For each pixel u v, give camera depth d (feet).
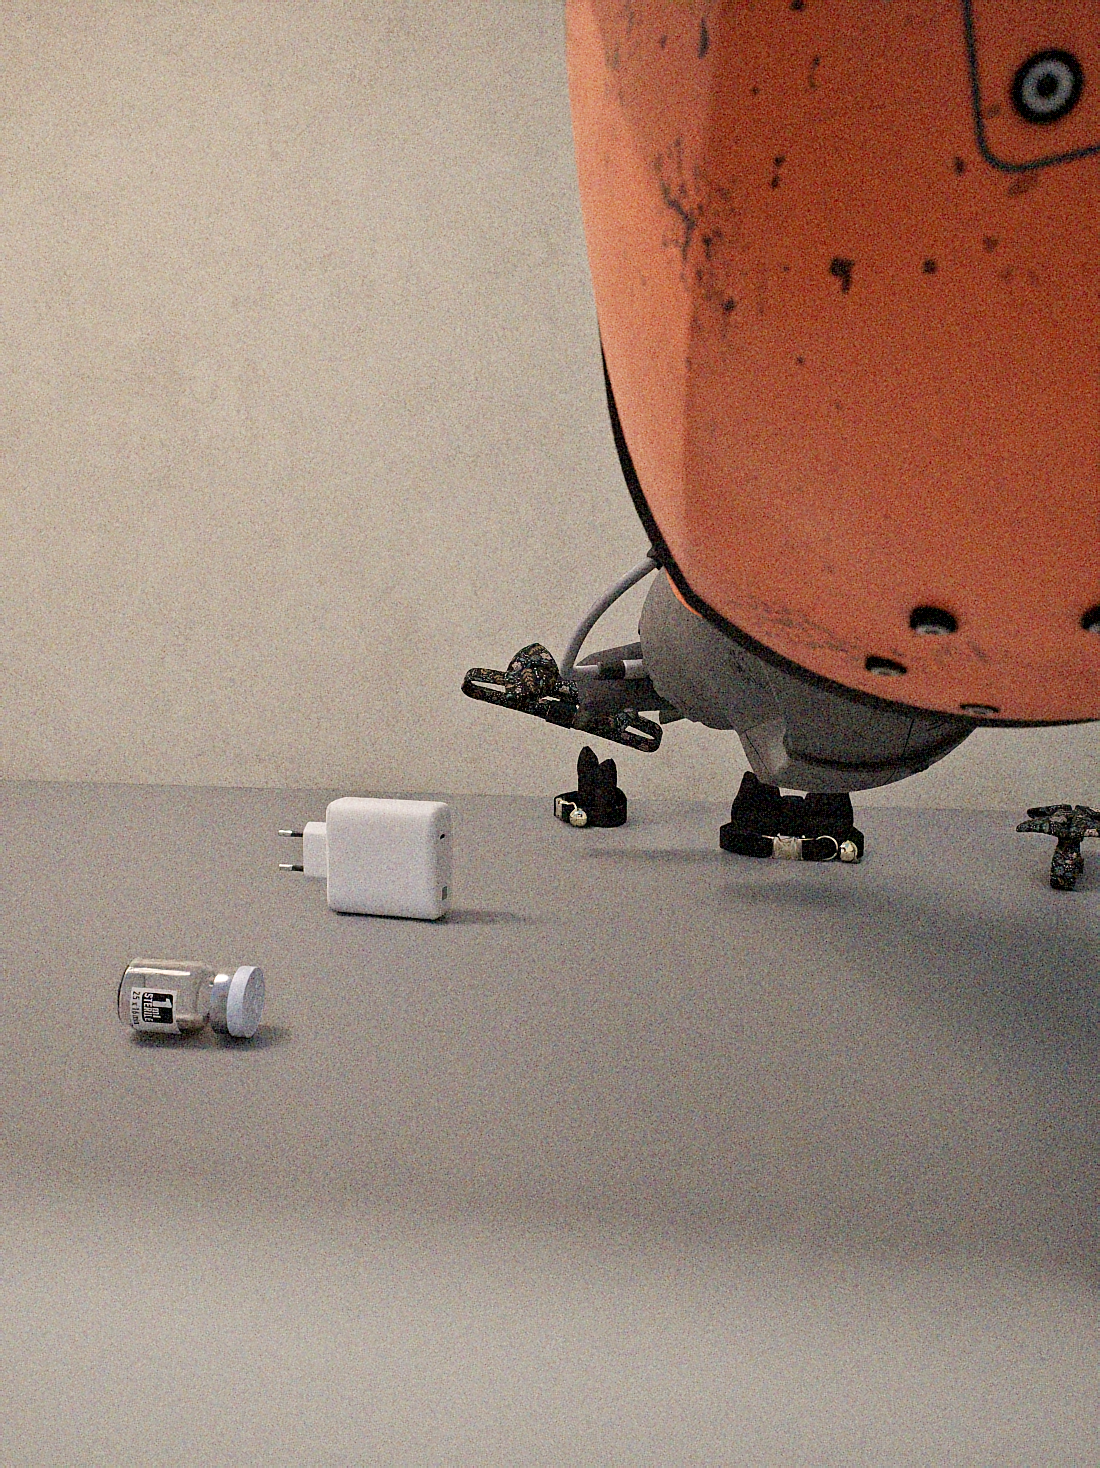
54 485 3.970
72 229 3.874
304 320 3.774
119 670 3.995
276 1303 0.961
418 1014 1.656
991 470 0.347
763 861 2.700
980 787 3.564
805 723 1.409
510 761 3.798
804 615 0.453
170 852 2.768
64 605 4.006
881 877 2.540
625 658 2.240
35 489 3.983
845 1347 0.907
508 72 3.595
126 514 3.937
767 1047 1.536
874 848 2.857
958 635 0.413
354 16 3.657
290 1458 0.785
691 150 0.347
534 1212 1.109
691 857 2.740
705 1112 1.334
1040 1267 1.020
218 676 3.937
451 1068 1.460
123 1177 1.174
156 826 3.104
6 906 2.252
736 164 0.335
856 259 0.327
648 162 0.373
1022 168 0.299
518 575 3.737
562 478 3.685
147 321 3.861
